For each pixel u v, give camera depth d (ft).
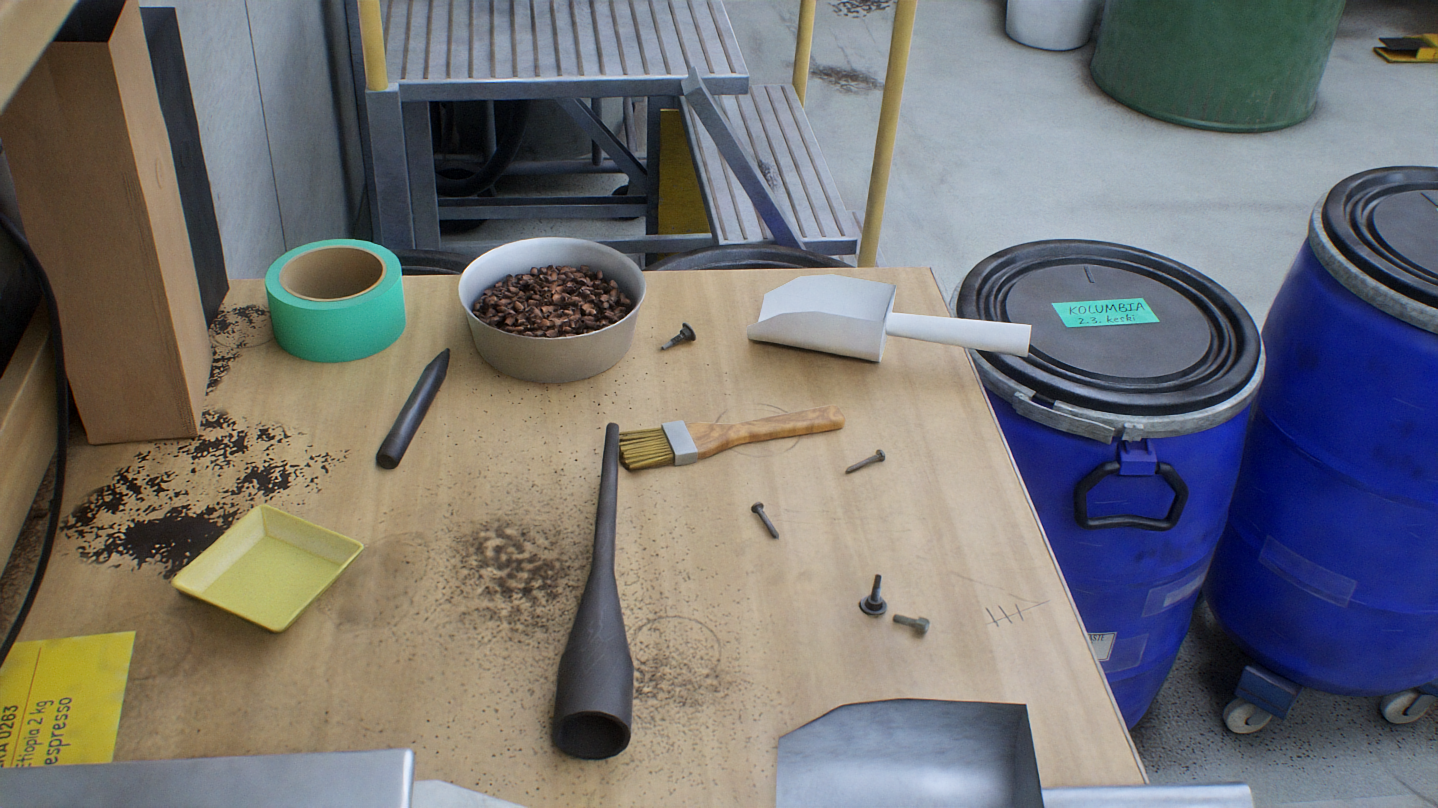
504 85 5.772
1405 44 12.633
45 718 2.587
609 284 3.747
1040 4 12.248
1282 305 5.580
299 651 2.761
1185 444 5.019
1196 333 5.285
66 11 1.290
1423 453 5.141
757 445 3.340
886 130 6.056
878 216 6.314
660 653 2.798
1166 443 4.998
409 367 3.531
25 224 2.866
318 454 3.244
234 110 5.621
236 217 5.611
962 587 2.984
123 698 2.646
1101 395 4.909
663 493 3.186
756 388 3.522
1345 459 5.329
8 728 2.565
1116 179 10.569
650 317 3.757
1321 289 5.296
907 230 9.815
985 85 11.832
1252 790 6.062
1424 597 5.515
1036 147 10.940
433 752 2.579
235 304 3.722
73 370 3.095
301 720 2.624
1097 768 2.613
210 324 3.615
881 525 3.131
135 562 2.937
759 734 2.645
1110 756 2.637
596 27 6.225
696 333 3.705
